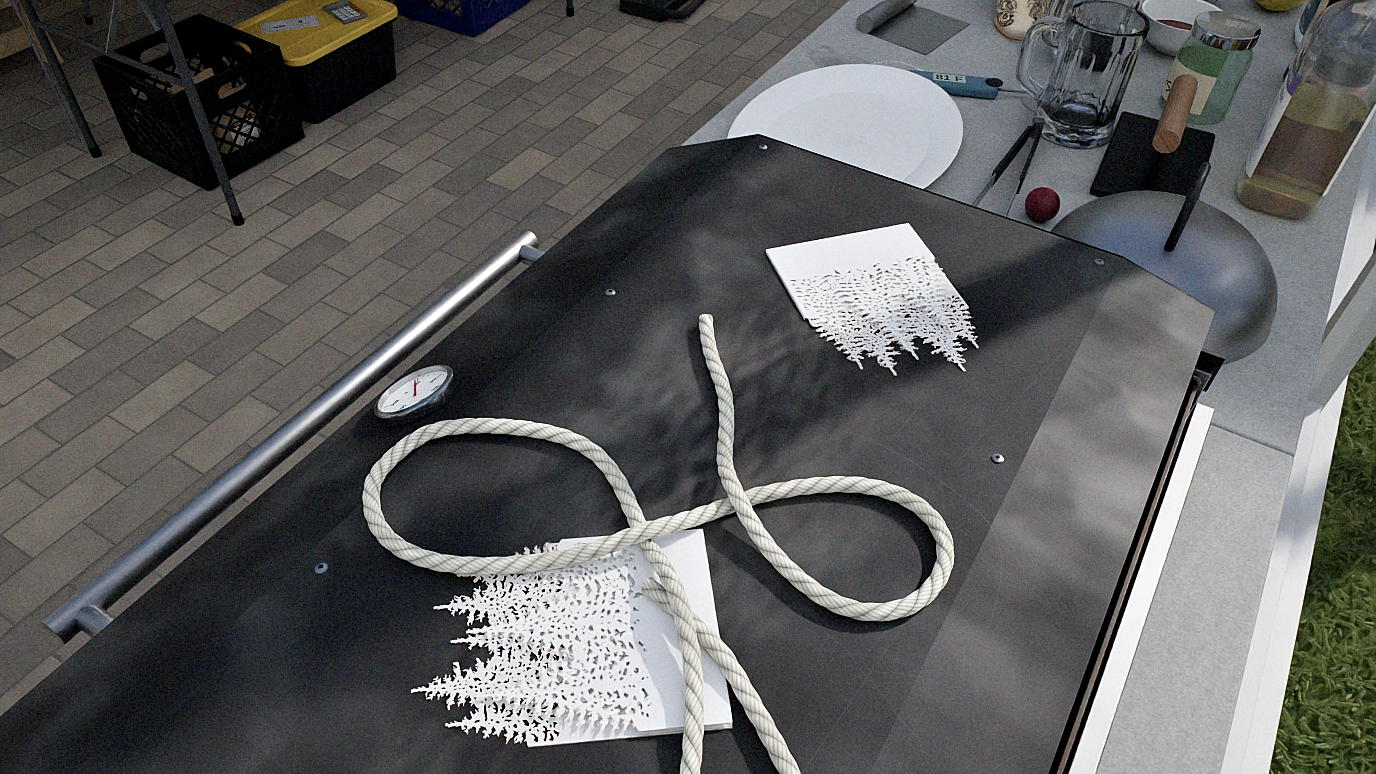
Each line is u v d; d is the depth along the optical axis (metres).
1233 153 1.171
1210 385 0.896
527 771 0.500
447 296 0.862
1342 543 1.869
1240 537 0.777
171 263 2.405
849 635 0.558
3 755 0.531
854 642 0.554
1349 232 1.740
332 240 2.481
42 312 2.272
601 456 0.632
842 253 0.797
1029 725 0.539
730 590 0.577
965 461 0.650
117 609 1.733
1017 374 0.708
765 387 0.694
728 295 0.763
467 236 2.503
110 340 2.211
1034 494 0.636
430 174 2.694
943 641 0.557
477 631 0.551
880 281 0.772
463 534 0.601
